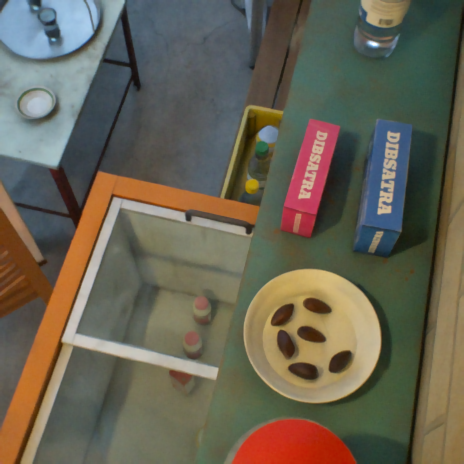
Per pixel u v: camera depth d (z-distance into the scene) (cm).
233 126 241.7
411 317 80.9
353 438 74.8
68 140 184.3
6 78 192.8
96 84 249.2
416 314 81.1
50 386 119.1
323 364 78.1
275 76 196.4
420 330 80.3
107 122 242.0
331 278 80.4
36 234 222.7
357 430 75.2
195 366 119.3
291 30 203.9
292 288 81.2
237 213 131.9
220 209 132.2
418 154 90.8
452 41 99.3
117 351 120.4
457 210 78.4
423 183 88.9
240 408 76.1
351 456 59.2
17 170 233.1
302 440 59.2
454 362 65.3
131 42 227.0
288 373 77.6
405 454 74.1
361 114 93.6
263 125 181.3
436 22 100.8
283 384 76.3
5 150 182.4
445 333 71.4
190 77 250.9
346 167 89.9
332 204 87.5
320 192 80.7
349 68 97.0
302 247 84.8
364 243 81.9
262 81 195.6
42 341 120.5
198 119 242.8
